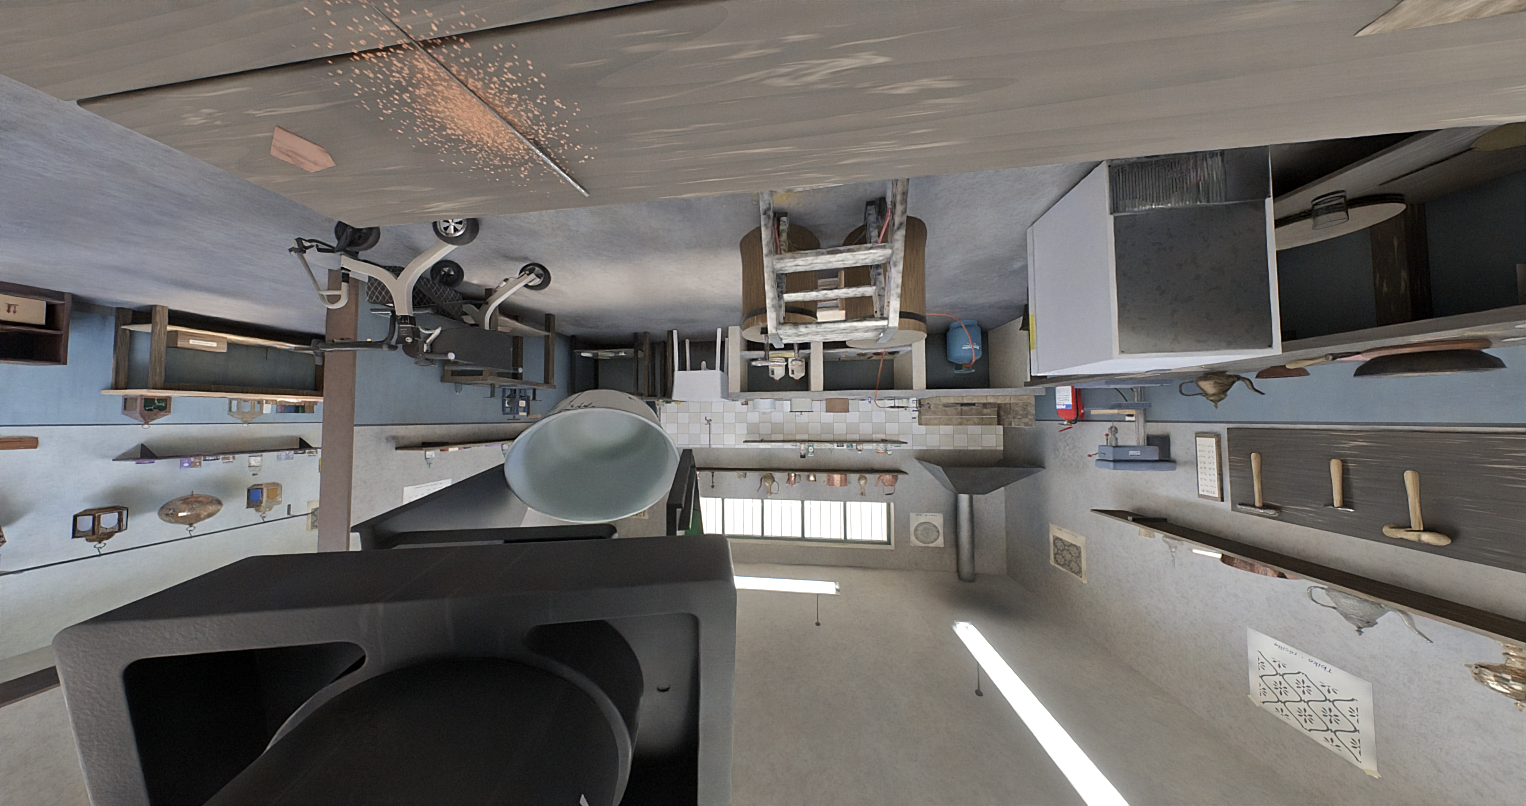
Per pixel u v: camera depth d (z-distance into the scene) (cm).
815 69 20.4
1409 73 20.8
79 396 259.6
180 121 23.8
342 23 17.9
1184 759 162.3
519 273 196.7
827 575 352.8
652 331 357.0
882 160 27.7
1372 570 129.9
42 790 110.8
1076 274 132.6
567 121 23.9
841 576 350.4
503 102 22.5
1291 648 151.1
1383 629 127.5
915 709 190.6
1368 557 130.7
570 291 243.7
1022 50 19.4
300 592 5.4
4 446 233.8
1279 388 154.1
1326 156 119.6
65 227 160.3
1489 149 93.1
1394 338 92.8
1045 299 150.5
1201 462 182.2
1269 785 150.7
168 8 17.2
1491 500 106.6
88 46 19.0
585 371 404.5
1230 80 21.2
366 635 5.2
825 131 24.9
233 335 304.1
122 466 276.0
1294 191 112.1
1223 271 111.3
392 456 208.6
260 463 336.3
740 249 178.3
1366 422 130.9
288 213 150.1
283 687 6.3
